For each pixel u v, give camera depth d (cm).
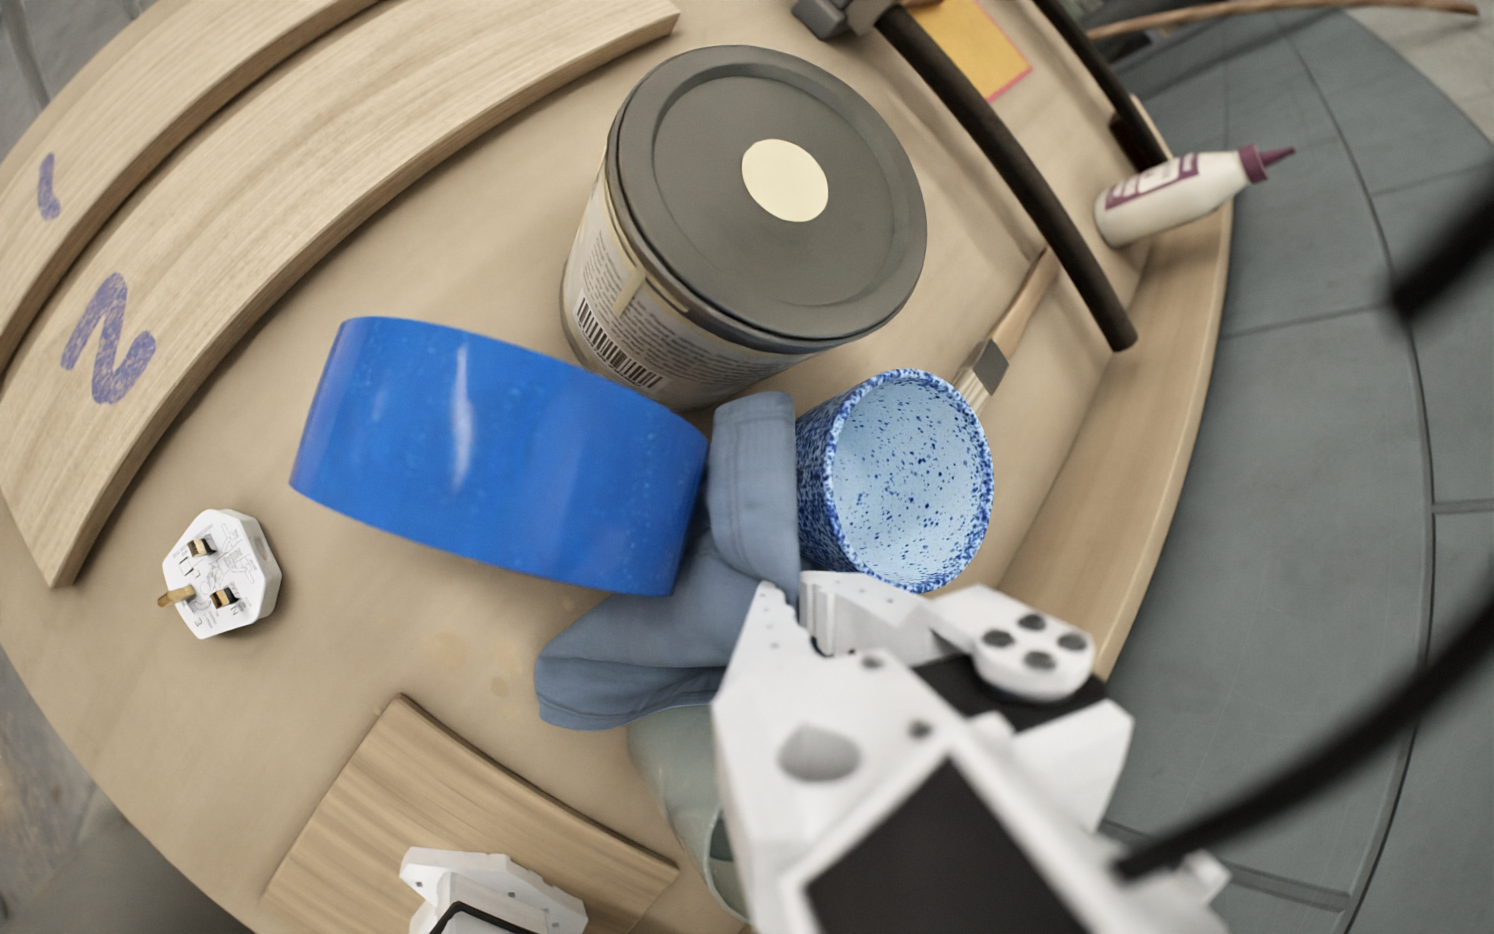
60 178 10.6
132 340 14.3
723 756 8.4
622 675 24.4
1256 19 83.4
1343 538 18.7
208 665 16.8
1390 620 13.8
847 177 17.1
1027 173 33.0
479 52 21.5
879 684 8.9
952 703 8.7
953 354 34.9
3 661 35.7
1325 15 49.9
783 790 6.7
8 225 8.6
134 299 14.3
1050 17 42.6
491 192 23.8
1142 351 40.2
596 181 16.4
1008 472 36.4
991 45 41.6
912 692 8.5
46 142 9.3
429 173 22.5
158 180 15.6
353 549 20.6
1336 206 30.8
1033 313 39.0
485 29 21.6
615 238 15.1
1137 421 35.3
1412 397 17.5
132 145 13.2
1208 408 33.8
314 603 19.6
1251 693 18.8
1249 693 18.9
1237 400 31.6
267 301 18.5
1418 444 16.1
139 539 15.6
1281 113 48.1
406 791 19.6
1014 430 37.0
